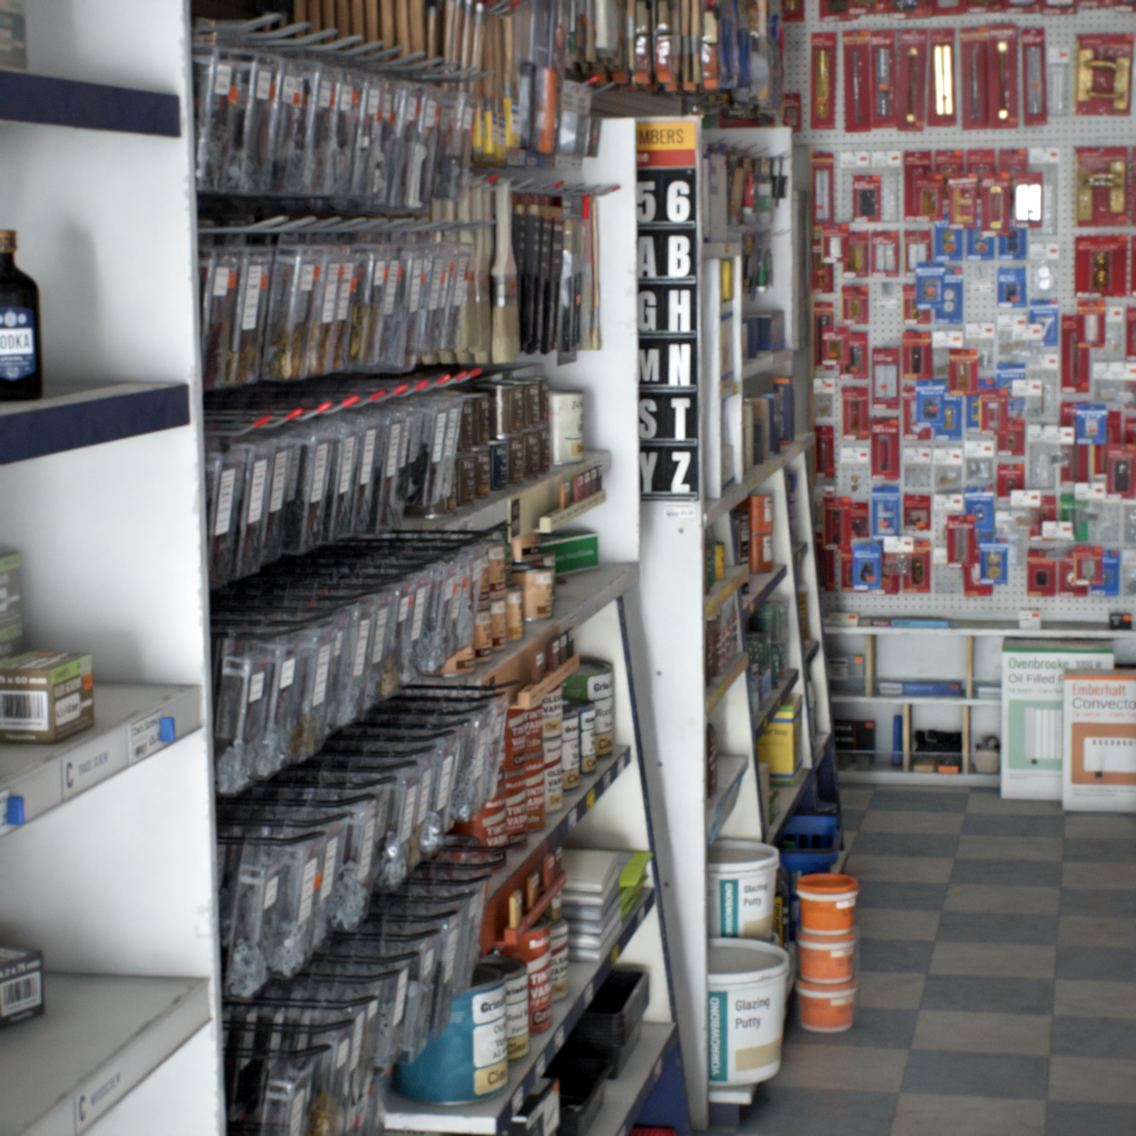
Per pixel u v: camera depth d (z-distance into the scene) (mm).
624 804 4772
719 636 5482
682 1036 5243
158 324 2422
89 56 2403
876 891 7152
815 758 6946
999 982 6269
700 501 5102
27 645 2487
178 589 2450
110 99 2222
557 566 4535
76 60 2406
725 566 5762
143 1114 2524
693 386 5053
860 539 8664
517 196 4057
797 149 8566
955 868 7397
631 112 6420
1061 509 8493
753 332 6564
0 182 2435
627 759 4720
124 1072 2279
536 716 4056
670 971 4806
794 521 7109
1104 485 8484
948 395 8514
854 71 8348
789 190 7128
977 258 8441
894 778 8538
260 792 2991
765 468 6138
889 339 8564
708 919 5619
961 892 7127
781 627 6596
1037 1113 5336
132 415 2281
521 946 3872
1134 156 8249
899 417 8589
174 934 2494
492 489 3931
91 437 2188
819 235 8566
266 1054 2829
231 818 2639
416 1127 3561
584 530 4724
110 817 2492
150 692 2417
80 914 2511
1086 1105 5380
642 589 5146
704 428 5416
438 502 3603
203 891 2483
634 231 4639
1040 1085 5510
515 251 3987
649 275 5044
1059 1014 6007
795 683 6707
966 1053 5732
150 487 2443
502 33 3928
